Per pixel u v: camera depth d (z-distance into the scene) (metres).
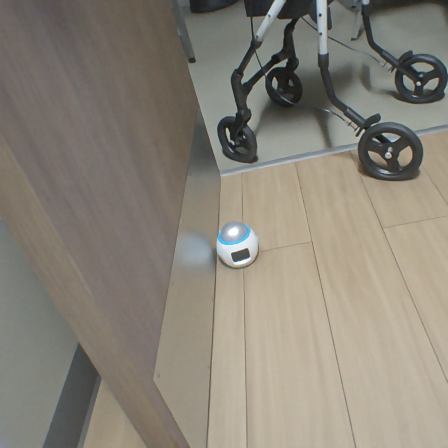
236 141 1.571
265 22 1.269
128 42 0.820
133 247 0.653
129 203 0.671
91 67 0.630
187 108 1.225
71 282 0.495
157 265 0.740
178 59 1.234
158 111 0.929
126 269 0.613
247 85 1.517
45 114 0.482
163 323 0.711
